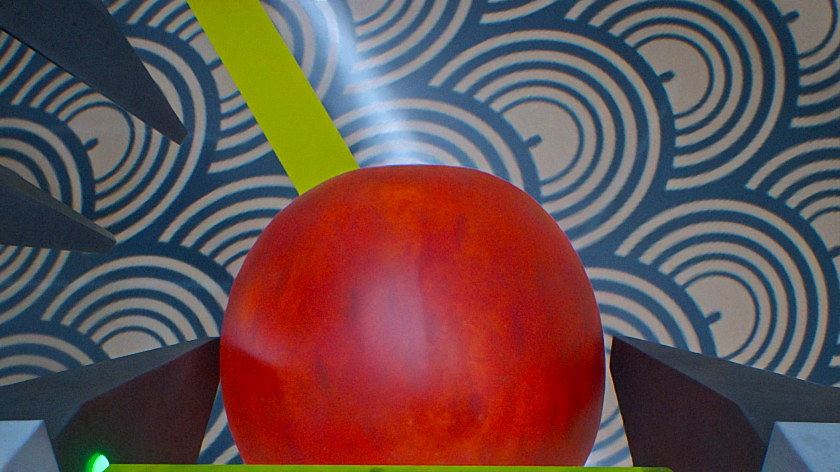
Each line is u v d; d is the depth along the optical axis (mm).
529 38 211
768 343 218
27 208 97
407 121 219
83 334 238
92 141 228
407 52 216
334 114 221
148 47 222
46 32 84
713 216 214
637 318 221
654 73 209
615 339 119
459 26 213
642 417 104
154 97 99
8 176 100
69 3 83
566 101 213
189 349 111
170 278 232
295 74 219
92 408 77
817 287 214
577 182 217
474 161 219
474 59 214
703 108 209
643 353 103
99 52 90
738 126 209
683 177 213
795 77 205
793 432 60
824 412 68
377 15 215
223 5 218
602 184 216
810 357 217
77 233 104
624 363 113
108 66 92
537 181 218
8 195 94
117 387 83
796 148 208
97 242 108
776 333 217
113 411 82
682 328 220
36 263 236
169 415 101
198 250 230
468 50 214
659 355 100
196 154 226
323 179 224
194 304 233
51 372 240
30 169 231
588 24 209
